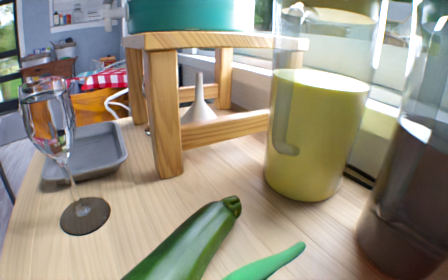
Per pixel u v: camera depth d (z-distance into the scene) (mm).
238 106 547
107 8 240
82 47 3083
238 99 550
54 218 188
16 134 1989
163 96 225
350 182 269
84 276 138
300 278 151
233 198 198
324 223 206
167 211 219
